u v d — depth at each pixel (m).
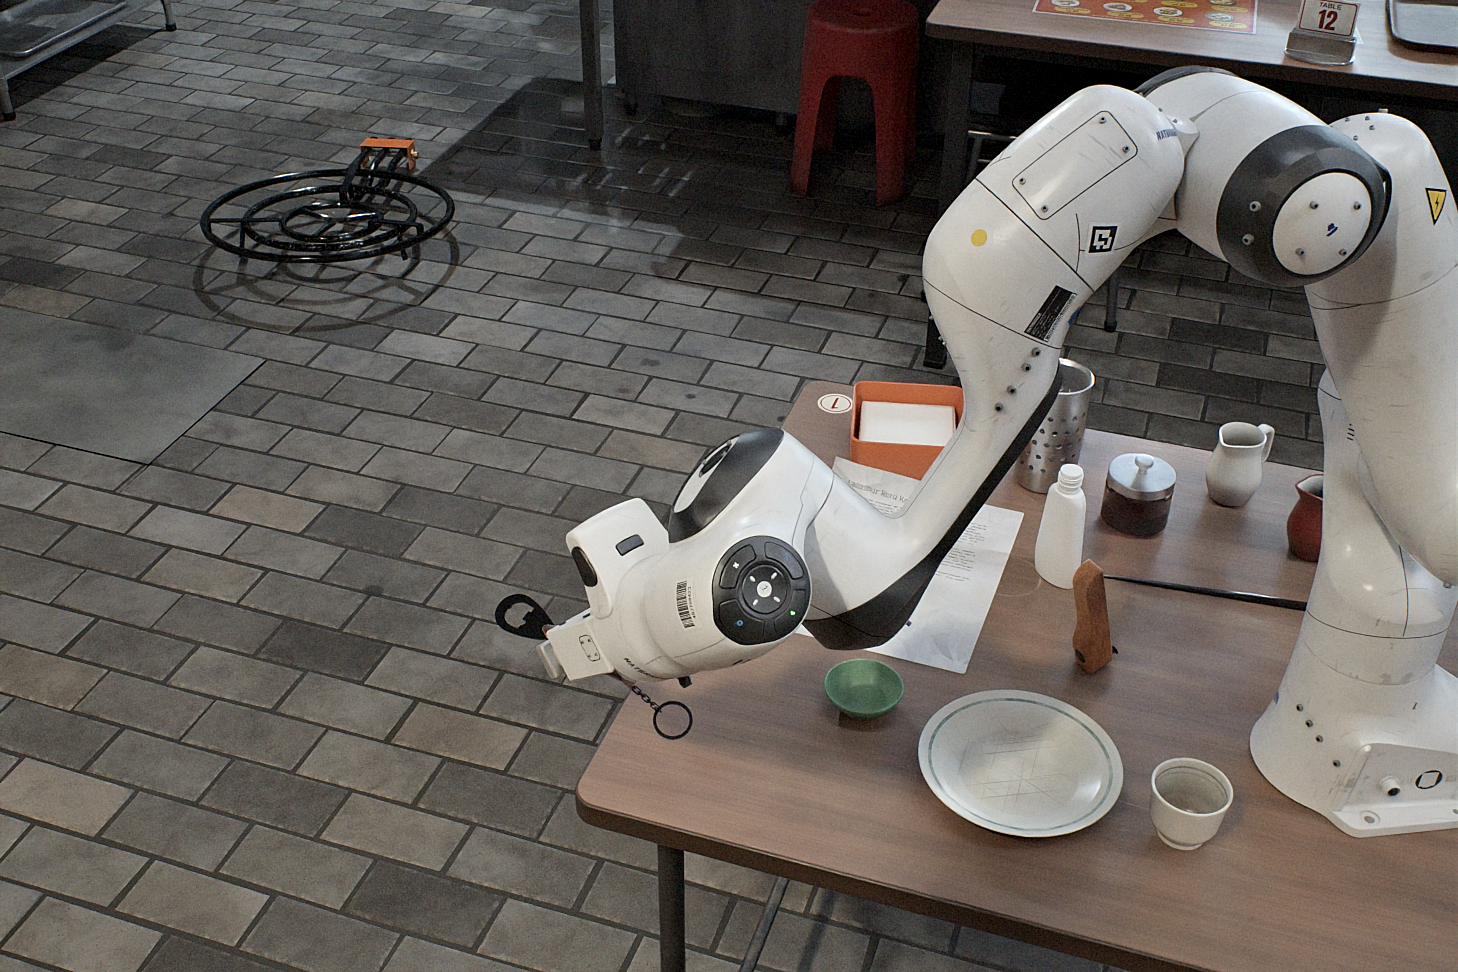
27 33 4.744
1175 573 1.657
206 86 4.732
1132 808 1.388
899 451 1.728
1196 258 3.863
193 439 3.194
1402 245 1.076
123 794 2.406
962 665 1.538
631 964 2.159
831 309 3.644
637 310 3.637
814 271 3.794
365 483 3.074
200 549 2.903
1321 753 1.364
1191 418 3.279
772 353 3.480
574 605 2.777
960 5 3.045
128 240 3.915
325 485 3.067
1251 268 1.011
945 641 1.566
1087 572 1.456
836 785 1.409
